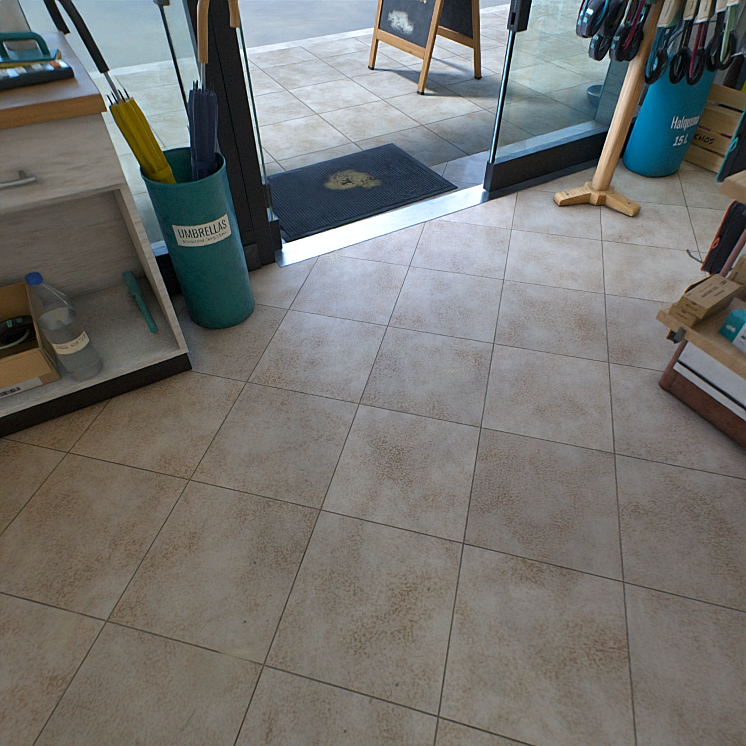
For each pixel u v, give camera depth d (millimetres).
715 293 1058
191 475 1299
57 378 1353
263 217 1780
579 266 1892
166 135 2657
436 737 934
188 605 1088
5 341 1387
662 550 1167
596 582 1118
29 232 1422
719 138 2290
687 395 1422
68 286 1561
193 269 1505
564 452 1343
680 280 1831
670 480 1287
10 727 952
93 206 1459
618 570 1136
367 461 1325
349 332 1656
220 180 1390
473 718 953
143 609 1084
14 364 1269
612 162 2078
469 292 1793
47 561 1155
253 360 1572
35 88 968
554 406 1447
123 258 1589
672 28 1760
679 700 975
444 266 1896
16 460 1333
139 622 1067
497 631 1052
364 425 1403
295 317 1706
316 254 1946
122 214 1464
